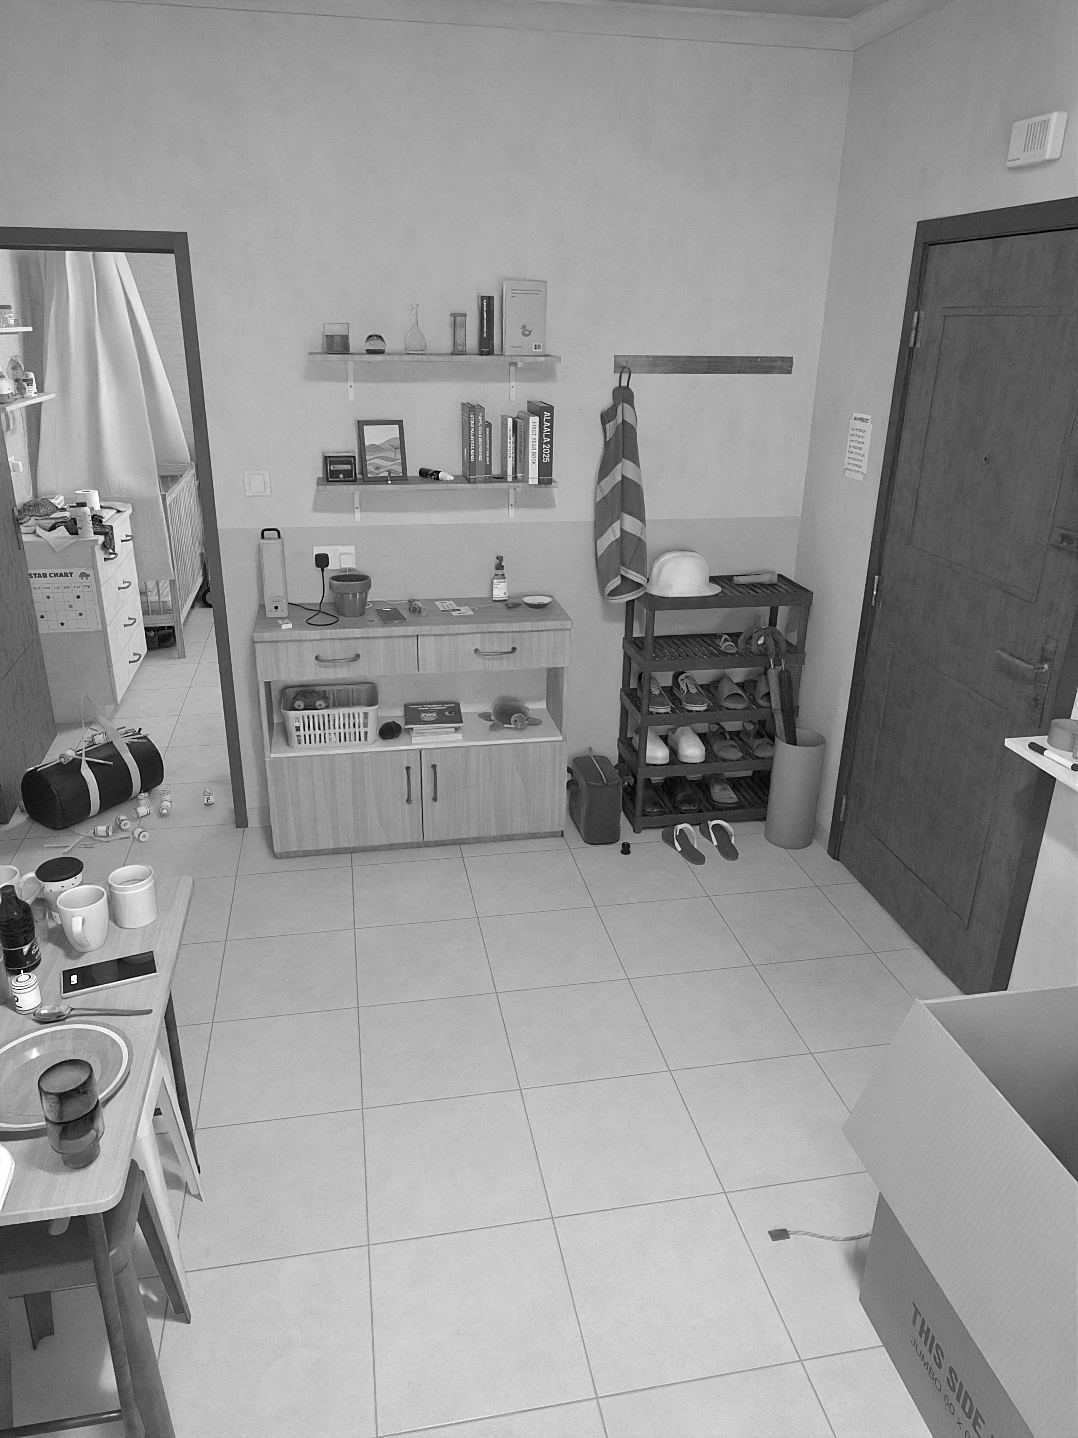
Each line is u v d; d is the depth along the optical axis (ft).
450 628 10.936
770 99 10.629
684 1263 6.869
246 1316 6.460
